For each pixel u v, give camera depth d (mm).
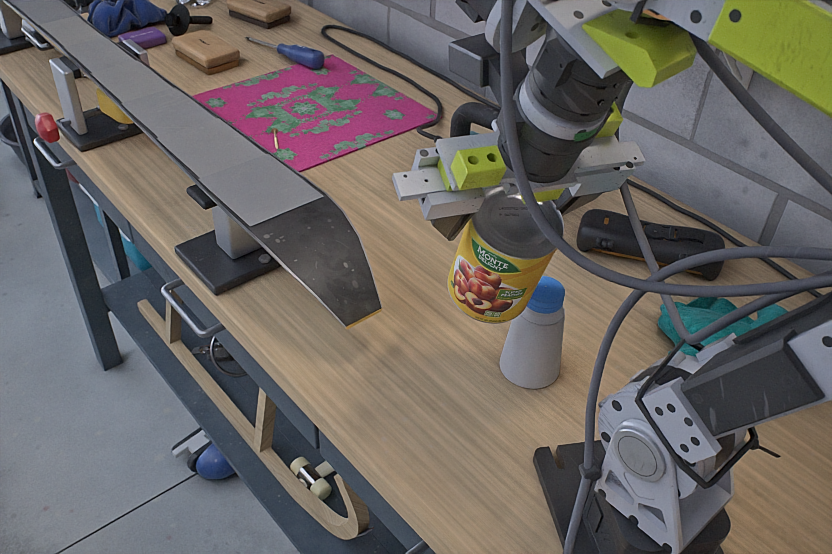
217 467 1601
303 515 1342
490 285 610
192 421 1769
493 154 505
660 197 1015
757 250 439
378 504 785
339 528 1228
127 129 1088
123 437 1723
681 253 878
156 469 1660
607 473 544
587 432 542
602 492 558
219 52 1256
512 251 576
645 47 397
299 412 860
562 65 425
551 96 457
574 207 612
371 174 1039
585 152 548
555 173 518
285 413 900
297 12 1501
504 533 620
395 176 528
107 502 1588
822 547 617
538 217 473
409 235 934
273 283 853
